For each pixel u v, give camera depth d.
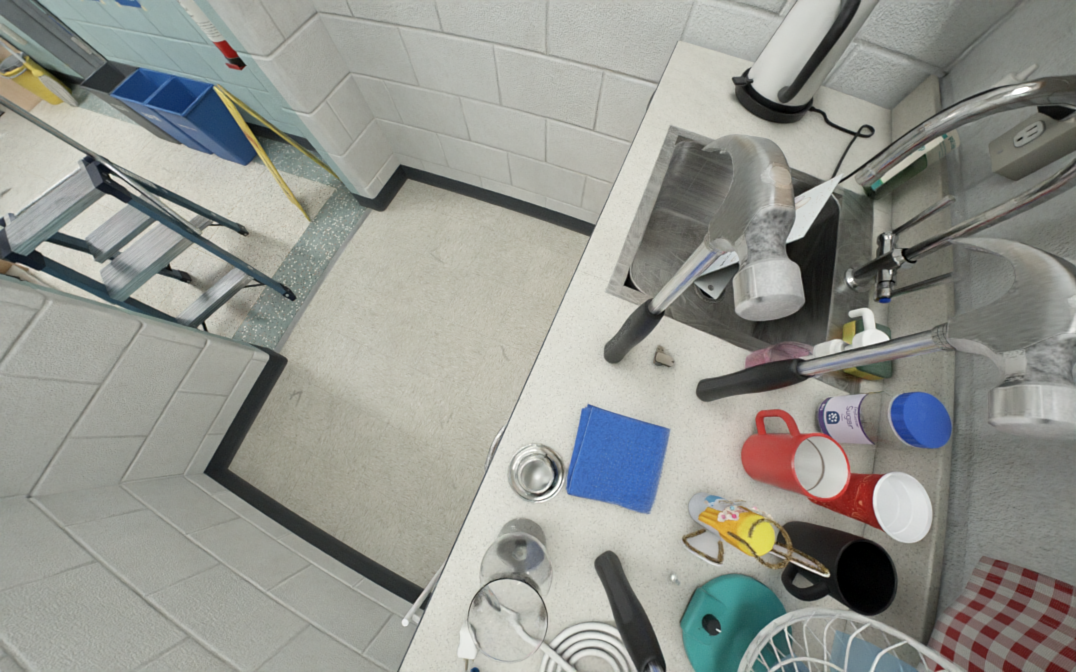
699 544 0.288
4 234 0.764
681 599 0.344
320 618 0.791
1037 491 0.241
